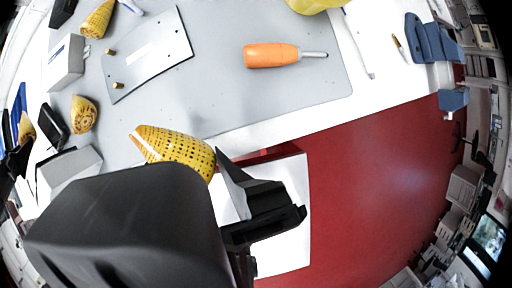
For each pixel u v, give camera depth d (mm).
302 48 217
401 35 208
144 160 246
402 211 1551
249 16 201
